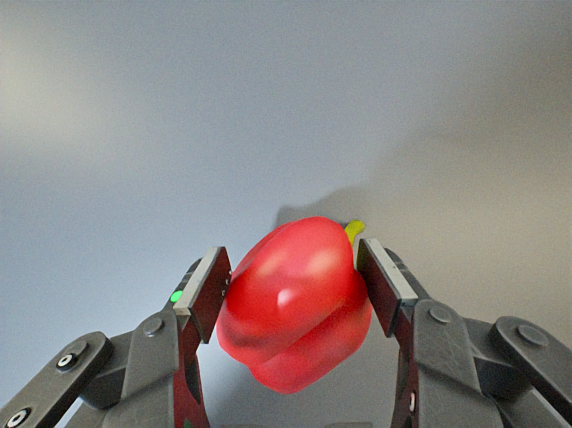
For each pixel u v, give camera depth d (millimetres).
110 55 195
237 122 171
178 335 56
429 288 138
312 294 76
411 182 149
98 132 184
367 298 88
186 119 176
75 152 183
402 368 61
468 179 145
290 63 173
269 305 77
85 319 160
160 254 161
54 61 201
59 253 170
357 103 162
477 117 151
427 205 145
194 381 62
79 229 171
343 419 132
